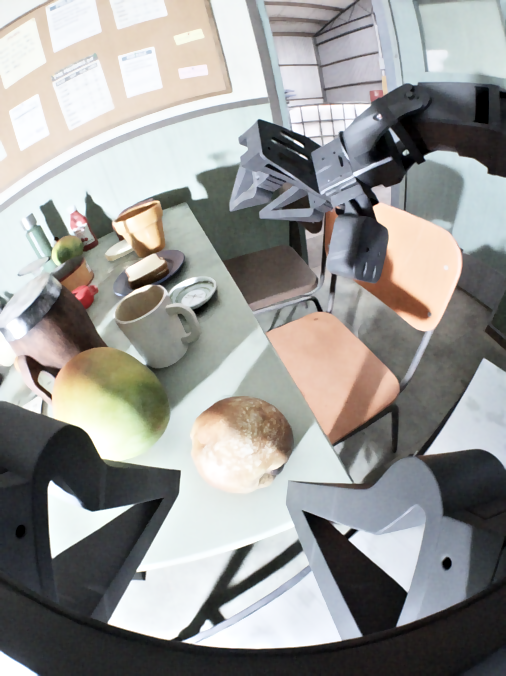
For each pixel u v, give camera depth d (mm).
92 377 227
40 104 552
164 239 713
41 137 649
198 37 613
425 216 1421
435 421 913
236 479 210
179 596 620
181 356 382
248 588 631
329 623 200
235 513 222
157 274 558
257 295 955
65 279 600
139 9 428
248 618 221
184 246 689
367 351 686
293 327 805
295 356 724
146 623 531
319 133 2704
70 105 623
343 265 179
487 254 1109
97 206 964
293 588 245
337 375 654
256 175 204
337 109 2477
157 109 786
